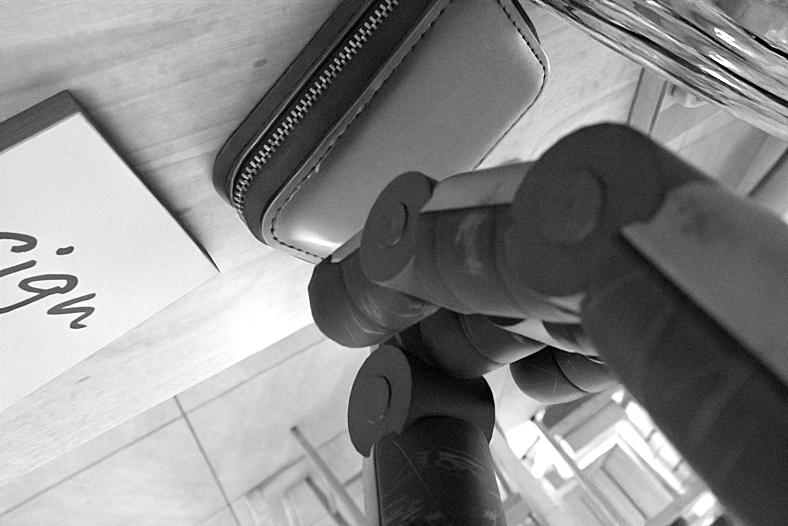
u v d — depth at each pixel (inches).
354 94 7.24
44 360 7.83
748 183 115.65
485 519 5.07
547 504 80.93
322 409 78.70
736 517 2.25
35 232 6.65
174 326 9.32
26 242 6.67
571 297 2.93
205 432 66.88
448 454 5.28
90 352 8.16
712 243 2.48
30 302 7.17
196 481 72.26
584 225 2.97
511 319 4.93
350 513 72.94
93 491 62.35
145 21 6.30
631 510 171.07
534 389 6.34
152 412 59.59
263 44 7.16
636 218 2.77
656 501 160.76
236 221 8.65
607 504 124.55
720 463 2.24
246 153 7.45
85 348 8.07
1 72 5.92
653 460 152.05
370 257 4.56
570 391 6.17
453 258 3.81
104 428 9.92
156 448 63.69
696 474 2.46
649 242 2.66
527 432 141.71
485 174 3.84
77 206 6.71
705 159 97.11
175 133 7.26
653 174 2.78
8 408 8.57
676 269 2.52
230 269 9.20
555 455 143.88
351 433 6.01
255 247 9.20
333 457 89.89
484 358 5.50
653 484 158.61
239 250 9.05
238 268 9.28
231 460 73.77
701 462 2.35
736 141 99.29
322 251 8.47
